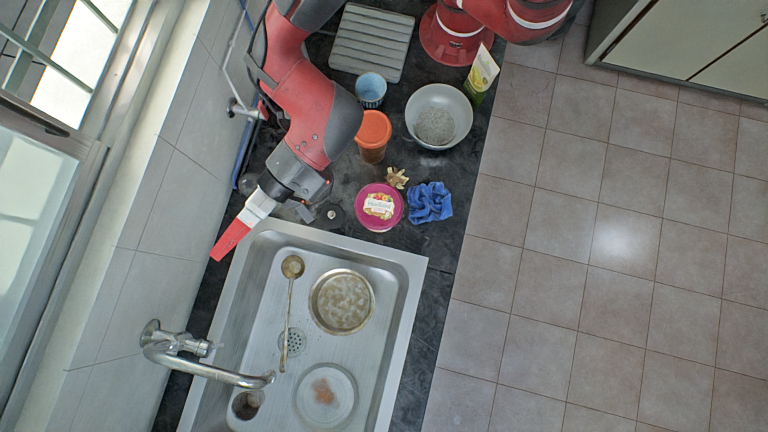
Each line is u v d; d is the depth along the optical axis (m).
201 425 0.994
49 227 0.599
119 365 0.754
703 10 1.556
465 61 1.107
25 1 2.109
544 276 1.844
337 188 1.052
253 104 1.047
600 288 1.834
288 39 0.578
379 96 1.085
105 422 0.756
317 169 0.666
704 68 1.844
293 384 1.150
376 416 0.962
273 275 1.208
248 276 1.061
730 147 1.963
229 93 0.908
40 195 0.571
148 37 0.709
